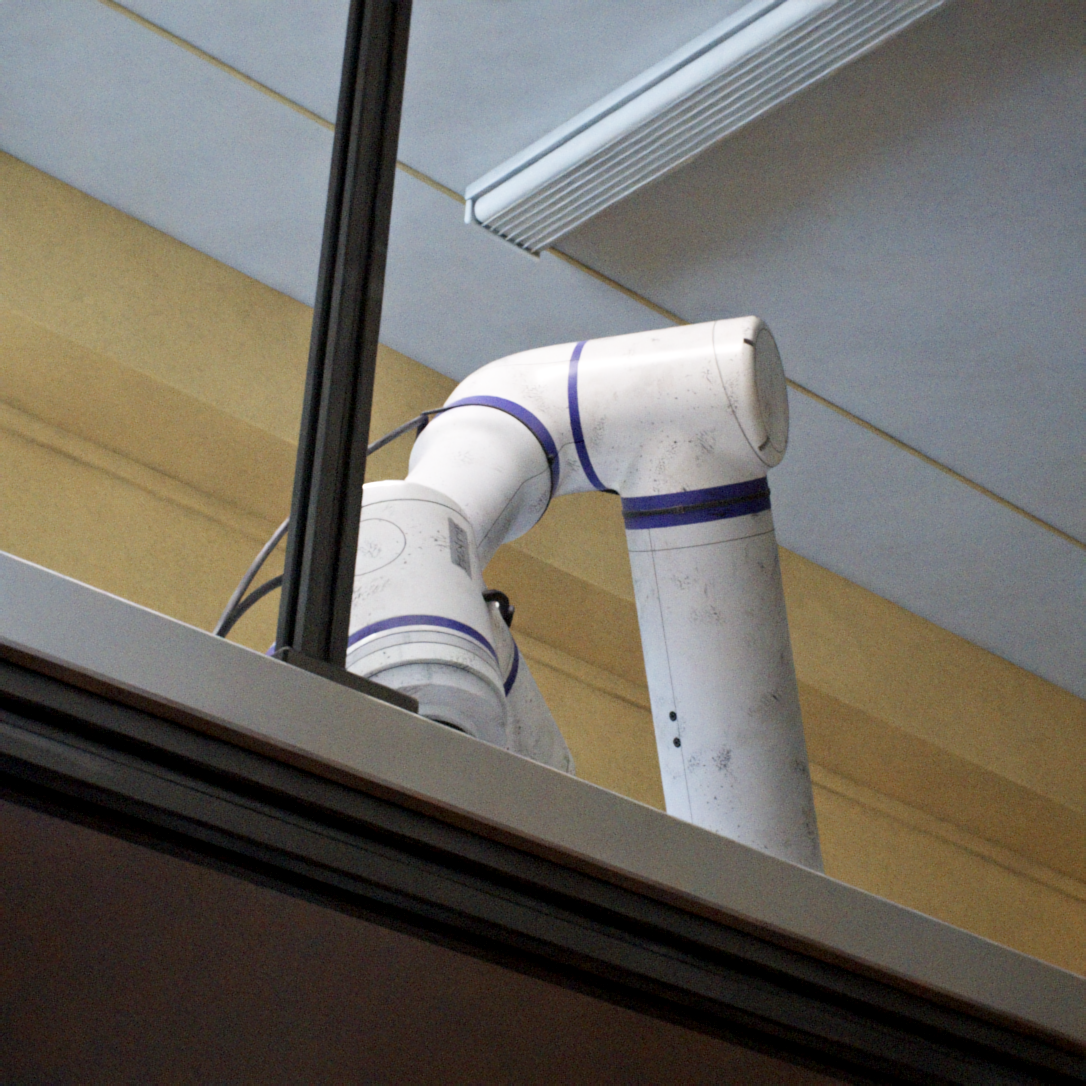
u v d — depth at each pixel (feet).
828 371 16.051
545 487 6.526
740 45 13.076
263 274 15.480
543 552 16.379
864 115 13.847
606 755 17.497
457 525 4.848
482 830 3.048
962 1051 3.511
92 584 15.117
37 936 3.457
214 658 2.847
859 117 13.864
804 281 15.222
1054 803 19.197
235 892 3.272
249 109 14.105
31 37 13.678
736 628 6.611
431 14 13.333
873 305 15.397
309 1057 3.852
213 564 15.777
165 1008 3.690
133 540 15.429
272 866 2.924
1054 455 16.765
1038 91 13.591
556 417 6.667
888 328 15.600
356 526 3.186
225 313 15.259
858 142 14.052
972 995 3.477
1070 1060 3.615
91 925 3.408
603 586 16.645
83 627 2.749
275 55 13.692
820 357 15.919
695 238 14.910
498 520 6.267
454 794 3.005
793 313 15.519
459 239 15.052
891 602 18.632
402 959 3.454
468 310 15.690
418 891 2.962
